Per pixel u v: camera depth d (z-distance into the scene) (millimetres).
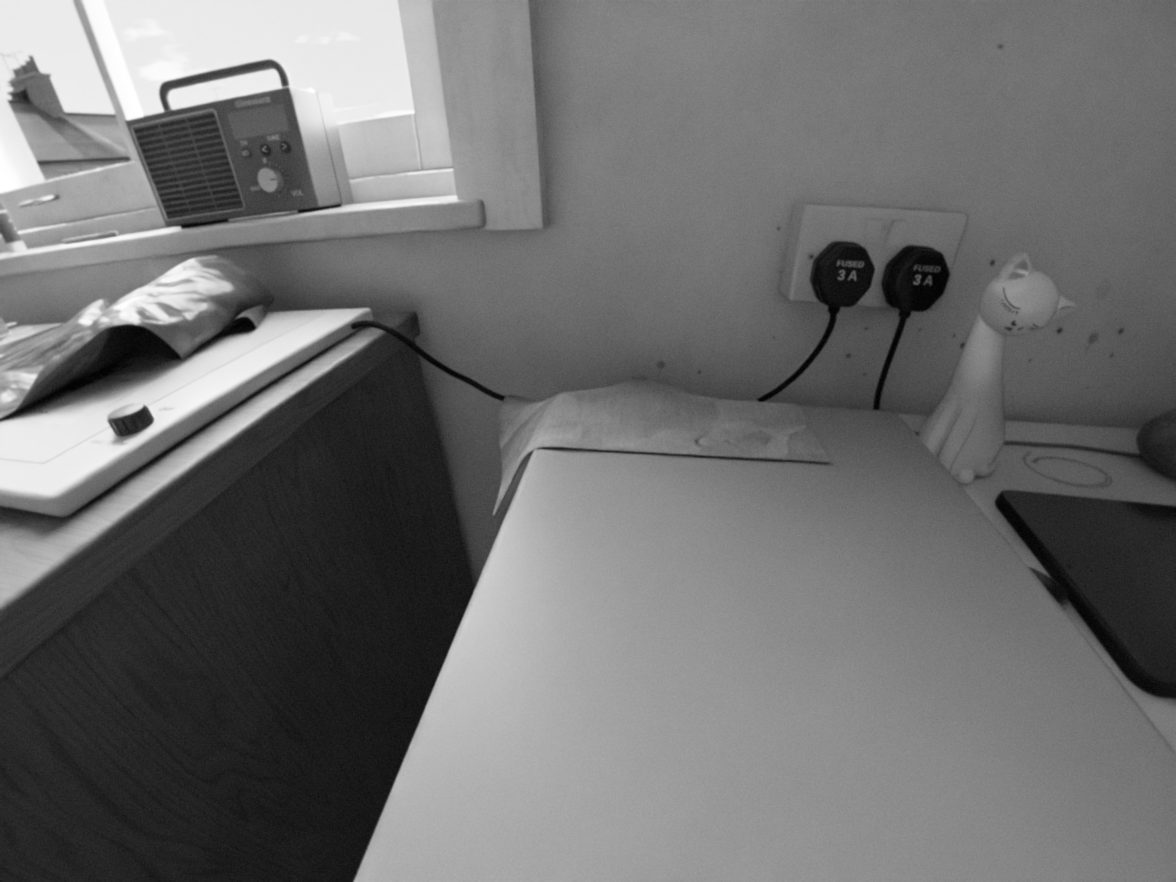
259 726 298
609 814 125
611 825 122
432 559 582
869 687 152
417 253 475
